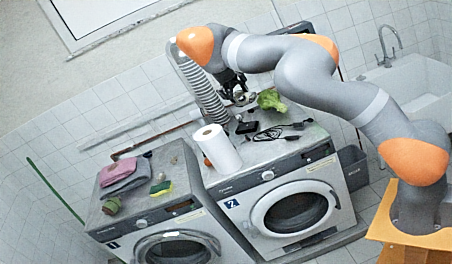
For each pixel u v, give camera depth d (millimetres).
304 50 742
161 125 1850
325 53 739
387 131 728
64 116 1695
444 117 1473
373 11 1703
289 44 800
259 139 1516
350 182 2071
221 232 1537
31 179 1867
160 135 1847
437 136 714
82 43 1548
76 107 1686
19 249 1541
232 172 1363
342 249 1768
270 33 1647
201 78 1598
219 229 1522
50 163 1834
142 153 1853
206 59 1018
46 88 1592
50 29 1430
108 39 1533
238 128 1619
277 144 1425
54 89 1607
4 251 1406
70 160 1852
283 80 743
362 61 1873
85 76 1610
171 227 1454
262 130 1576
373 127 747
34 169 1793
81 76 1605
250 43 843
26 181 1867
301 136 1387
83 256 2138
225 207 1445
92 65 1587
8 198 1721
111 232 1402
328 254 1778
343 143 2194
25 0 1306
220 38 1007
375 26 1759
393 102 738
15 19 1345
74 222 2129
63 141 1775
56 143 1772
